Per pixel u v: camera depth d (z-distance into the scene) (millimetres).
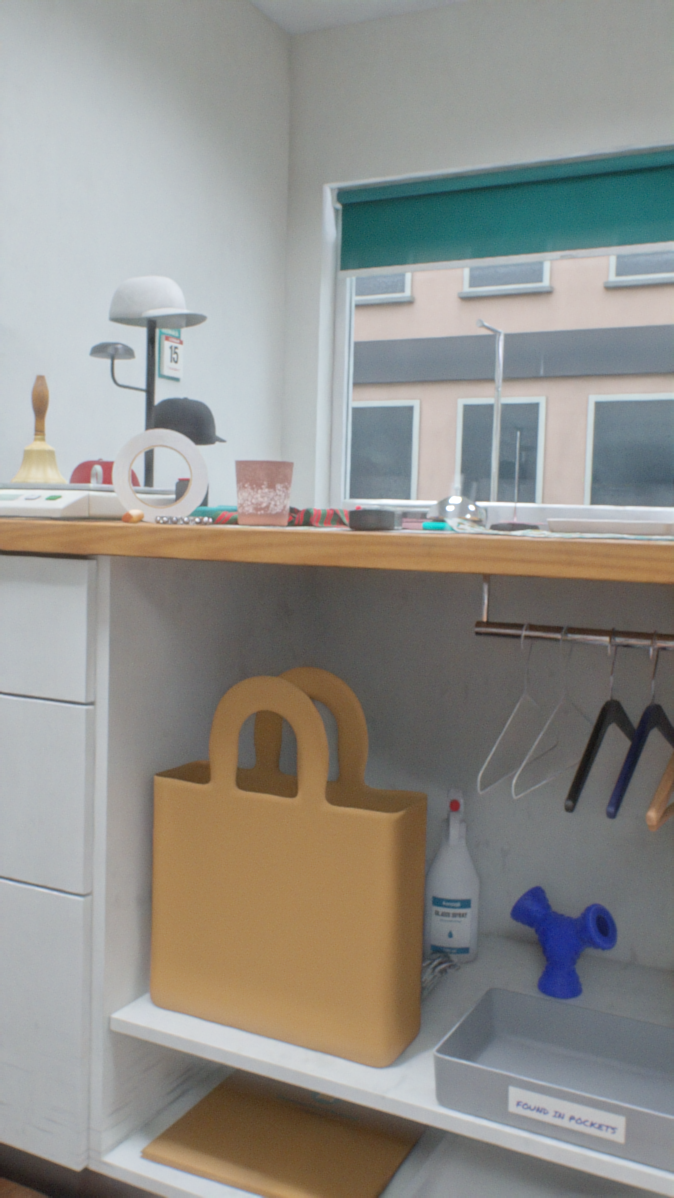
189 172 3530
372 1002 1270
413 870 1309
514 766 1675
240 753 1637
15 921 1416
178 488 1585
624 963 1604
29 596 1380
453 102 3769
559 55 3596
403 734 1758
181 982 1398
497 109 3699
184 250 3529
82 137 3074
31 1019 1411
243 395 3890
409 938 1310
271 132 3957
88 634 1345
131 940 1423
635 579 1018
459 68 3754
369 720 1785
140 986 1447
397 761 1765
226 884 1360
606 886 1619
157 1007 1417
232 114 3729
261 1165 1372
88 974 1381
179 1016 1393
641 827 1591
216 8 3611
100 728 1360
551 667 1642
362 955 1274
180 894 1392
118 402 3278
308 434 4087
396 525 1201
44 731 1379
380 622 1768
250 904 1345
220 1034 1348
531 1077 1259
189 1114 1486
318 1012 1308
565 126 3597
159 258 3416
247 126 3815
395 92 3865
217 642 1564
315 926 1304
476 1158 1364
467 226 3847
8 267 2852
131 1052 1437
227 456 3820
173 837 1391
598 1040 1304
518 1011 1349
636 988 1518
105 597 1347
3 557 1397
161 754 1459
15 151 2851
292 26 3965
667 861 1577
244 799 1342
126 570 1371
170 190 3446
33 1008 1409
